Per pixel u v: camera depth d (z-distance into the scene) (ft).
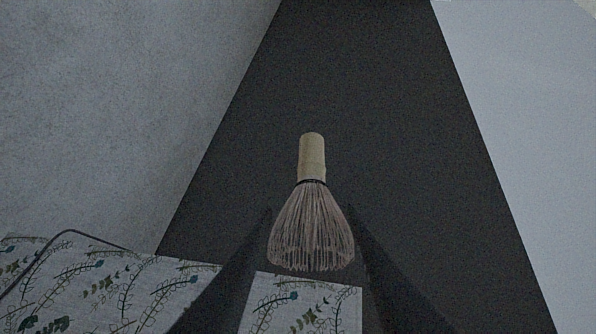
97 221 2.686
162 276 1.426
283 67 6.800
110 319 1.298
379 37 7.890
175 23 3.535
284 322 1.302
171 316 1.310
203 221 4.094
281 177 4.640
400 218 4.184
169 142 3.746
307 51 7.316
